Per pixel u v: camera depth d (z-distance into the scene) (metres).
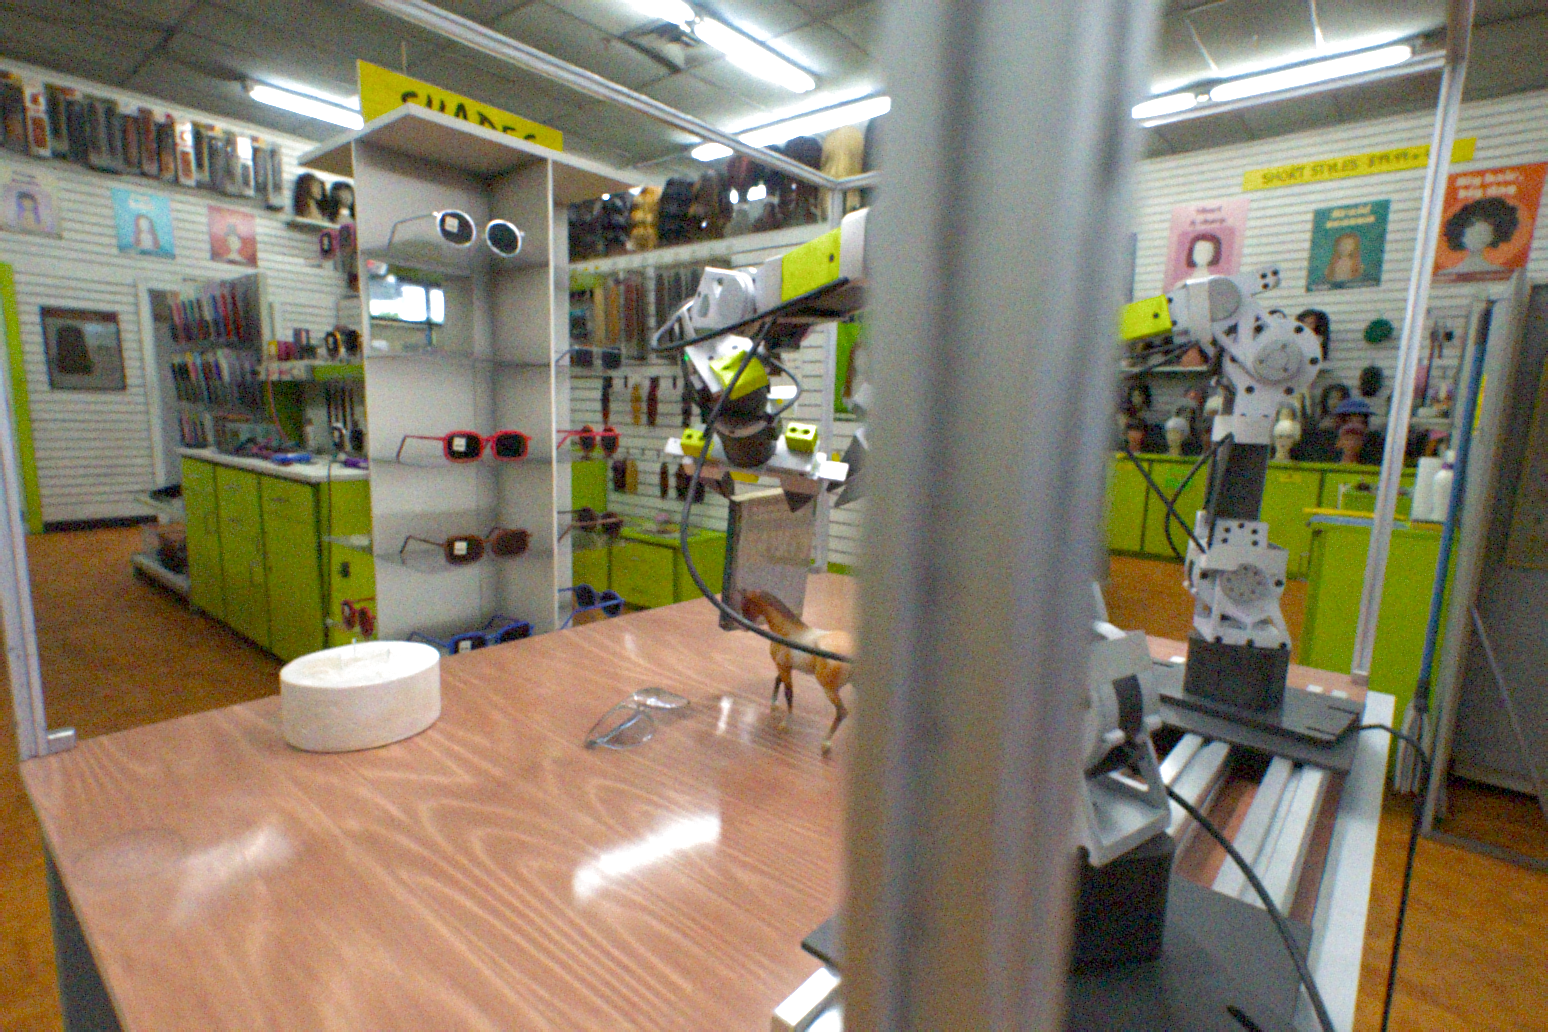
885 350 0.075
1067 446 0.070
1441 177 0.981
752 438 0.744
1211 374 0.812
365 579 3.005
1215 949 0.453
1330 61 5.113
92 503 6.481
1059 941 0.087
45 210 6.066
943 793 0.081
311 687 0.755
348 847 0.607
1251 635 0.806
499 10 4.828
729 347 0.706
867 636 0.080
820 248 0.552
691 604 1.387
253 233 7.119
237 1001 0.452
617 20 4.895
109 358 6.451
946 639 0.079
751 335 0.649
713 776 0.741
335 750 0.765
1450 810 2.430
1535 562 2.360
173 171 6.496
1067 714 0.081
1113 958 0.420
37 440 6.182
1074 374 0.070
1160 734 0.855
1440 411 3.924
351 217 7.655
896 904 0.082
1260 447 0.782
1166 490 6.475
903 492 0.076
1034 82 0.064
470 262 1.210
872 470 0.078
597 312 4.899
